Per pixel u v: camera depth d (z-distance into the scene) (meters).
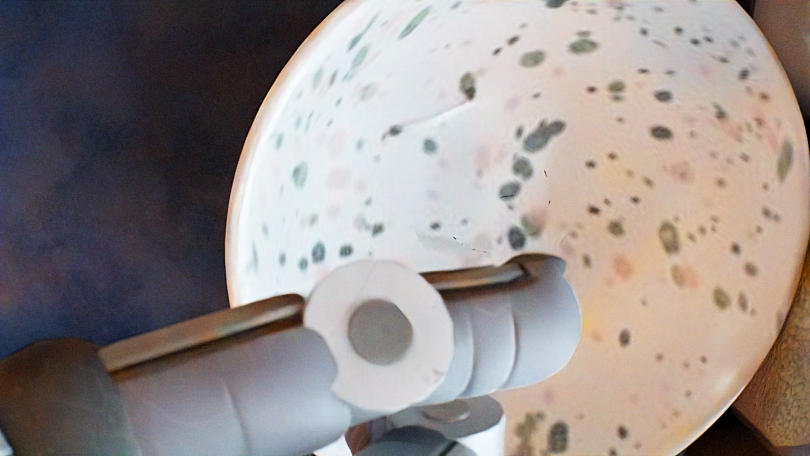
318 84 0.195
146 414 0.061
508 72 0.263
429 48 0.238
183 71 0.255
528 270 0.085
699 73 0.229
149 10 0.248
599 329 0.280
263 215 0.200
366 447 0.086
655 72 0.243
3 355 0.272
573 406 0.263
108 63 0.250
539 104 0.274
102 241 0.266
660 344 0.262
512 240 0.288
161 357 0.065
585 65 0.256
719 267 0.251
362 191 0.263
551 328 0.081
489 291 0.081
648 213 0.276
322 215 0.246
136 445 0.060
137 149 0.260
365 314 0.073
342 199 0.255
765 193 0.230
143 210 0.266
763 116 0.217
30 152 0.253
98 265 0.269
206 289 0.277
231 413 0.064
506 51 0.254
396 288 0.076
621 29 0.232
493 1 0.221
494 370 0.079
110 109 0.255
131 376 0.063
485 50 0.251
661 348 0.261
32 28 0.242
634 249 0.281
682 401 0.243
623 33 0.234
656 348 0.262
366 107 0.242
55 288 0.268
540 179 0.283
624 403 0.256
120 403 0.061
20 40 0.242
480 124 0.275
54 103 0.250
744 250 0.242
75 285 0.269
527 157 0.280
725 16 0.198
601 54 0.249
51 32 0.243
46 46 0.244
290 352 0.068
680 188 0.264
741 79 0.215
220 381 0.065
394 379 0.071
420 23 0.217
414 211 0.280
